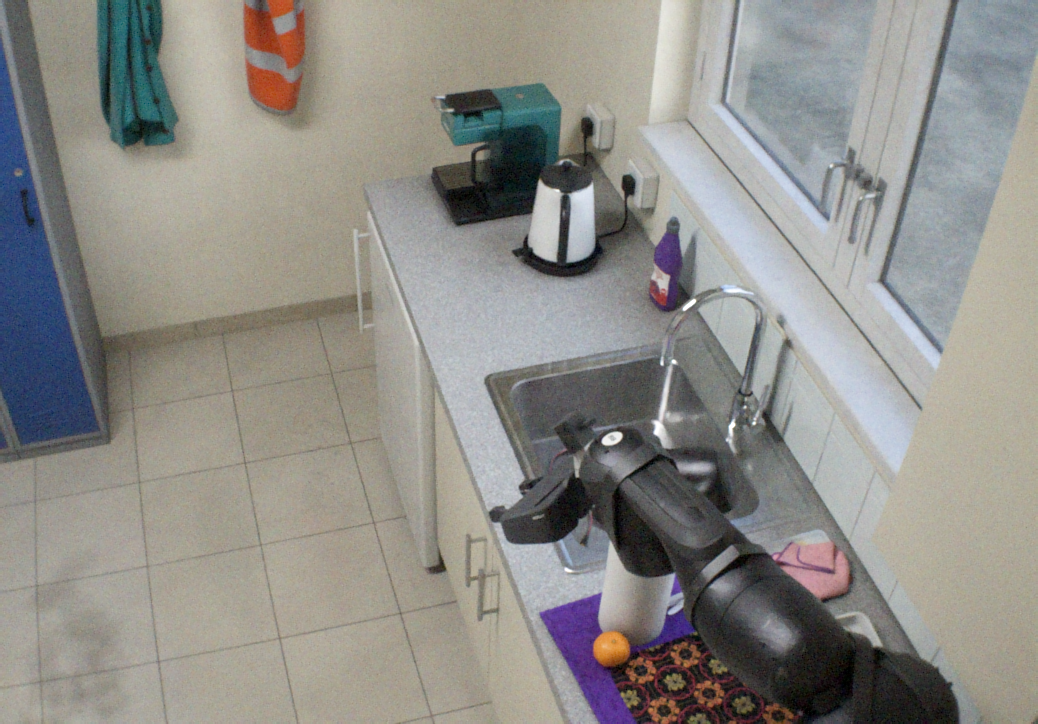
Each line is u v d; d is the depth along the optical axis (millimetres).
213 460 3352
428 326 2426
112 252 3451
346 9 3160
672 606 1884
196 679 2773
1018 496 1016
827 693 961
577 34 2915
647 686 1762
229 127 3297
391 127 3469
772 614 994
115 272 3503
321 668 2819
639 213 2735
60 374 3145
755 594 1025
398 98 3408
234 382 3613
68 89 3046
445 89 3435
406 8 3214
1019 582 1029
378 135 3474
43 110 2939
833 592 1895
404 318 2572
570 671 1788
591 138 2832
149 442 3398
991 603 1080
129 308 3610
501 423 2211
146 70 2923
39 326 3016
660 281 2451
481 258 2615
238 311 3755
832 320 2051
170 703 2714
